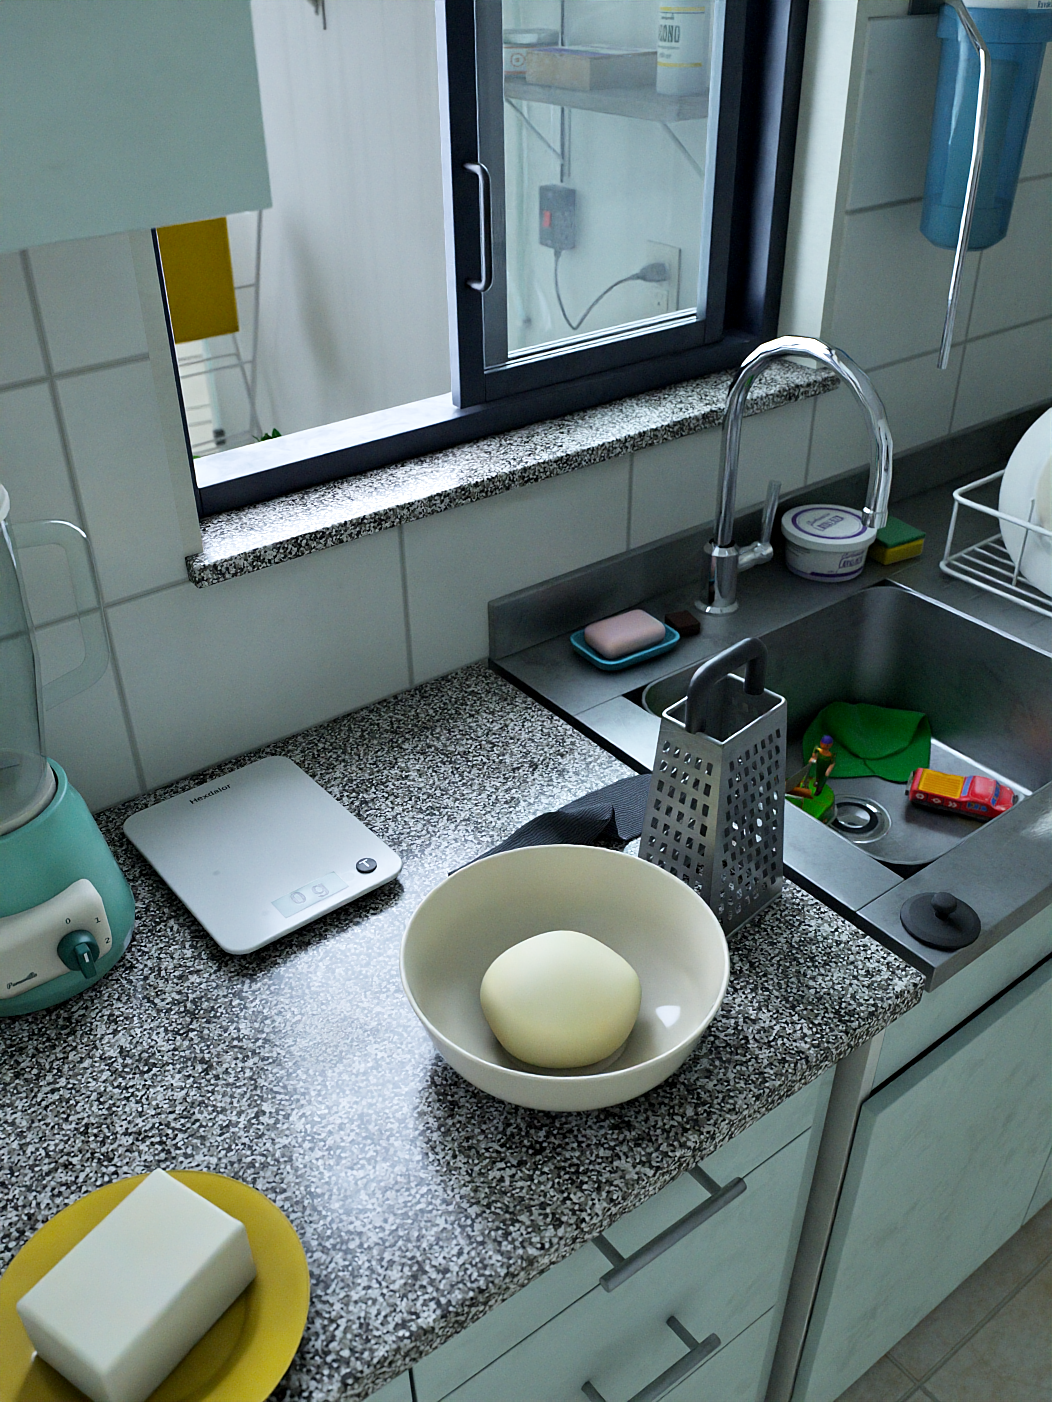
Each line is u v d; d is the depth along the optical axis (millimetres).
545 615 1349
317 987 936
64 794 898
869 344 1500
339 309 2557
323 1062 875
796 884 1047
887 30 1283
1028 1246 1710
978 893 1013
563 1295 901
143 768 1129
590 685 1290
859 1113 1098
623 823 1092
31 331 896
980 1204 1433
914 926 972
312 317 2666
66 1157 808
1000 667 1385
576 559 1355
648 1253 860
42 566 983
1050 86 1492
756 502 1502
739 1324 1169
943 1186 1301
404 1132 824
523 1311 872
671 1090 850
